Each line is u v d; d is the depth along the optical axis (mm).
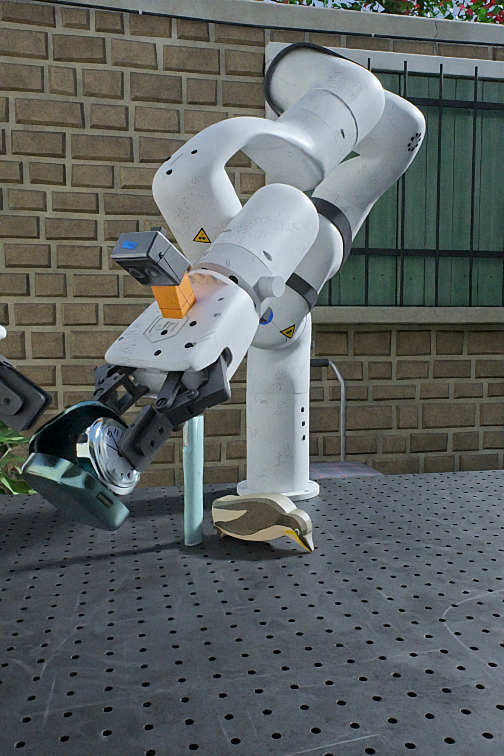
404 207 2297
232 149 624
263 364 960
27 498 969
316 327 2360
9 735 401
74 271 2175
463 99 2369
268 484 955
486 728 406
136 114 2171
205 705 430
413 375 2439
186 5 2193
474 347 2483
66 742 393
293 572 665
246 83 2239
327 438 2386
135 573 664
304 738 395
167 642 516
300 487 966
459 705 430
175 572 666
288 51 772
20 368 2151
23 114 2098
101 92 2144
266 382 946
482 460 2521
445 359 2475
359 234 2322
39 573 666
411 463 2463
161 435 480
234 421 2311
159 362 494
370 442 2419
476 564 688
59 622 554
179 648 507
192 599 599
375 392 2417
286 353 965
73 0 2119
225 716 419
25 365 2163
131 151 2179
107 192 2180
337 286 2318
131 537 781
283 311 863
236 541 764
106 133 2167
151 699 437
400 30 2351
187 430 740
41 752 384
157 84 2178
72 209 2150
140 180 2186
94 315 2185
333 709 425
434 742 392
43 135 2117
